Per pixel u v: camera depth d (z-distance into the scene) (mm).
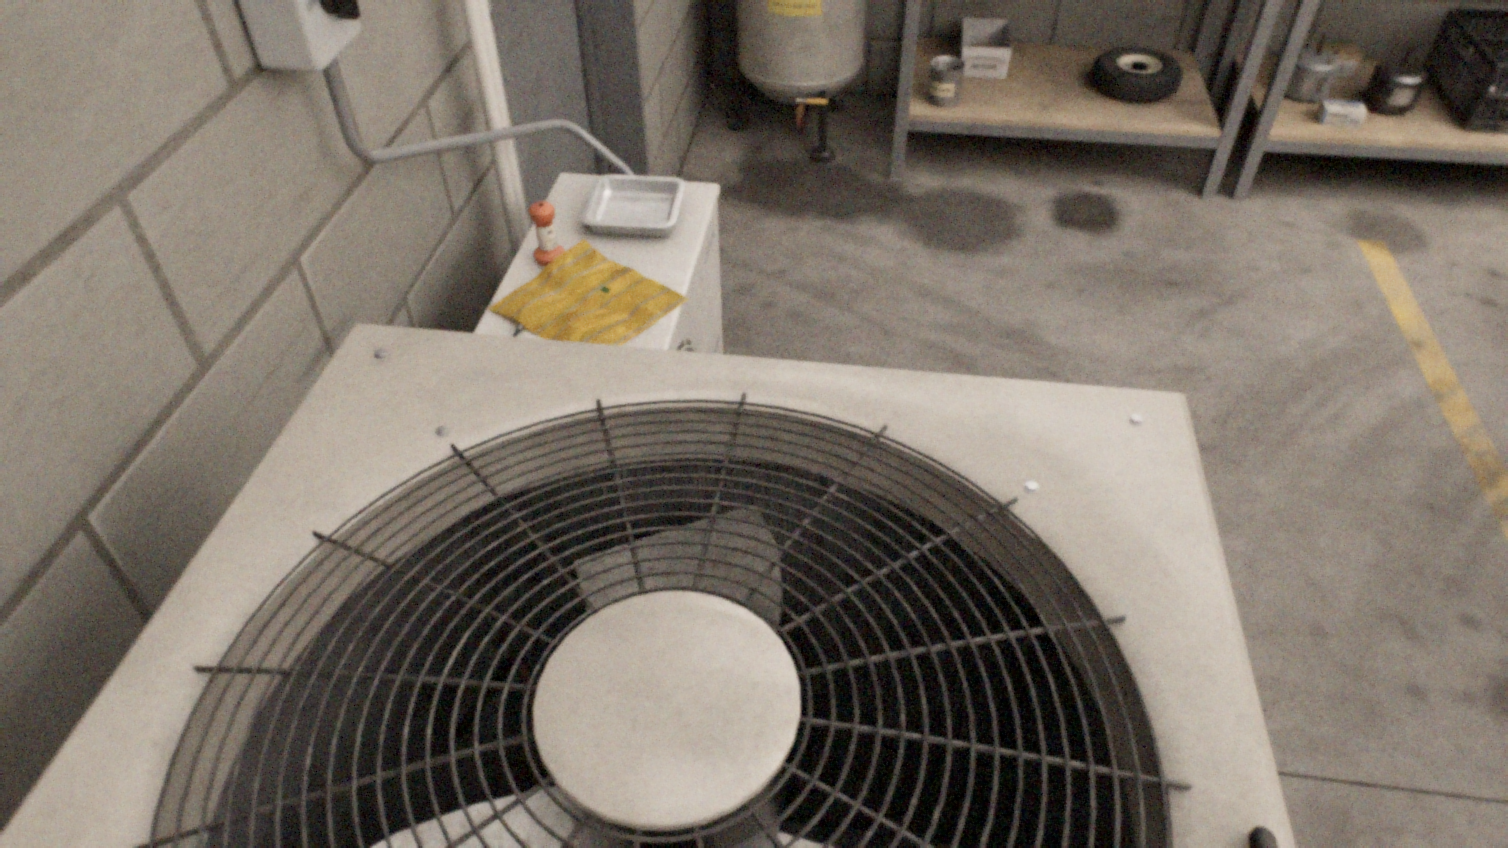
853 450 790
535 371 867
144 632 678
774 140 3464
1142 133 3078
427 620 1002
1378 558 2167
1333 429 2448
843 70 3222
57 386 868
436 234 1561
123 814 589
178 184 992
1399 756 1843
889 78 3658
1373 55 3400
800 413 826
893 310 2785
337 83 1172
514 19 2187
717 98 3685
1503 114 3094
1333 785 1803
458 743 1117
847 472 767
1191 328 2726
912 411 831
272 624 710
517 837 555
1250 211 3138
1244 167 3105
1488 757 1843
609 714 599
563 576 688
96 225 896
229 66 1053
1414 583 2120
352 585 772
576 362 876
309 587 736
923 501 822
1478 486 2315
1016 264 2940
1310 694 1932
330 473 782
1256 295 2831
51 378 861
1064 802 907
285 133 1157
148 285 964
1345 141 3019
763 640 638
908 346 2674
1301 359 2634
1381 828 1748
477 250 1725
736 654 629
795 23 3075
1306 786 1801
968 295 2834
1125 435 811
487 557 1039
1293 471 2348
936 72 3099
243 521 747
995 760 594
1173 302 2809
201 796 642
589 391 849
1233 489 2308
